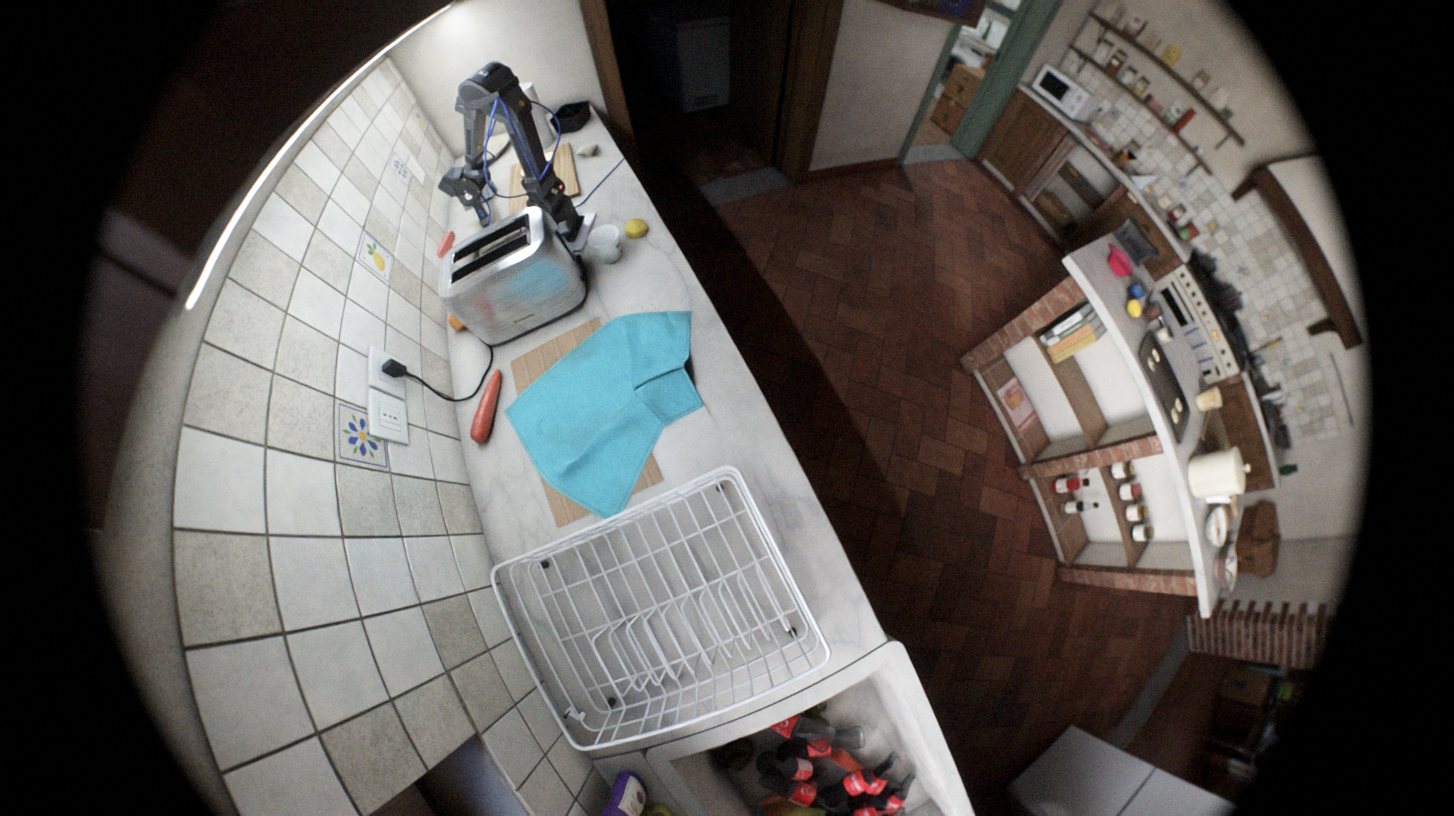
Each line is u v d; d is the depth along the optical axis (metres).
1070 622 1.138
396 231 0.512
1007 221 1.971
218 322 0.119
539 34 0.664
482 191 0.645
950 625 1.217
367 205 0.411
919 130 2.322
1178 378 0.615
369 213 0.418
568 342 0.642
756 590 0.512
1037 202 1.958
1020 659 1.115
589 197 0.775
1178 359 0.640
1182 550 0.586
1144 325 0.677
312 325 0.269
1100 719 0.866
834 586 0.510
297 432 0.219
